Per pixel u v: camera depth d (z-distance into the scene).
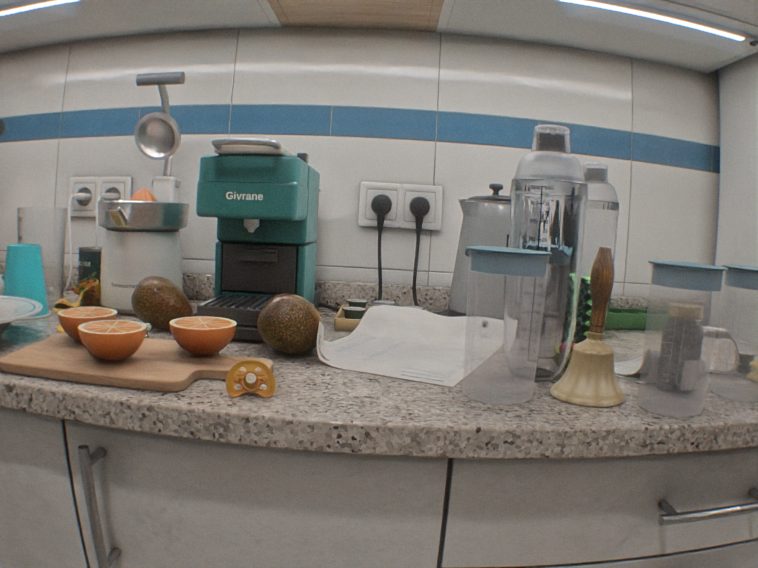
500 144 1.050
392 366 0.658
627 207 1.063
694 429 0.470
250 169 0.717
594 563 0.531
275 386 0.520
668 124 1.044
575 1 0.768
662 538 0.526
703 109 1.039
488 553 0.525
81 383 0.495
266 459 0.513
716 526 0.525
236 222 0.824
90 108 1.038
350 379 0.598
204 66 1.031
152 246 0.853
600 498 0.519
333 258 1.074
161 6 0.871
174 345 0.639
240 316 0.730
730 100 0.971
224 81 1.035
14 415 0.510
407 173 1.056
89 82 1.032
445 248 1.072
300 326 0.650
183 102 1.039
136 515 0.521
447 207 1.064
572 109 1.042
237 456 0.513
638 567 0.530
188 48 1.027
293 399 0.518
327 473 0.514
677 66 1.026
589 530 0.523
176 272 0.899
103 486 0.518
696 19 0.756
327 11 0.931
